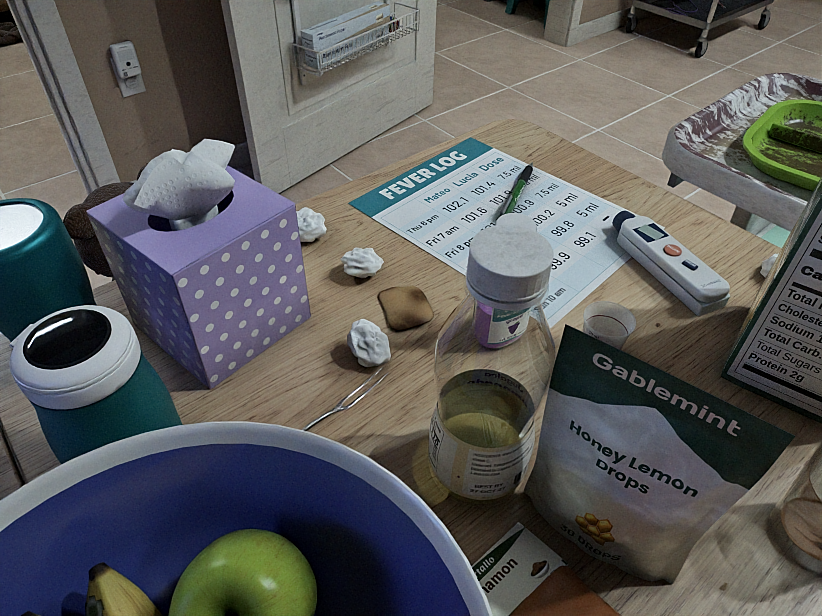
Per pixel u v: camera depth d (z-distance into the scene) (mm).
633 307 583
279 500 370
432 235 659
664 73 2754
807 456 468
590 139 2321
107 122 1790
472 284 319
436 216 684
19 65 2748
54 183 2071
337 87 2019
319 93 1966
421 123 2398
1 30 2897
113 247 474
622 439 341
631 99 2565
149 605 332
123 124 1823
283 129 1908
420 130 2358
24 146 2243
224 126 2038
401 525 330
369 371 524
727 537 421
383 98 2230
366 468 336
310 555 375
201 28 1815
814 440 478
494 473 400
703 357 539
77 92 1681
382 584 352
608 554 398
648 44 2994
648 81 2692
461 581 296
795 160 730
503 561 403
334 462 346
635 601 390
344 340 549
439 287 601
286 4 1711
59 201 1996
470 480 407
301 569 334
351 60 2015
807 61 2865
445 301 587
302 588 325
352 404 498
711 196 2054
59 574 343
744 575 403
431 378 519
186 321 453
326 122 2048
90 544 351
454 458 401
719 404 295
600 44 2988
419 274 614
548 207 699
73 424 370
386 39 1958
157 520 367
